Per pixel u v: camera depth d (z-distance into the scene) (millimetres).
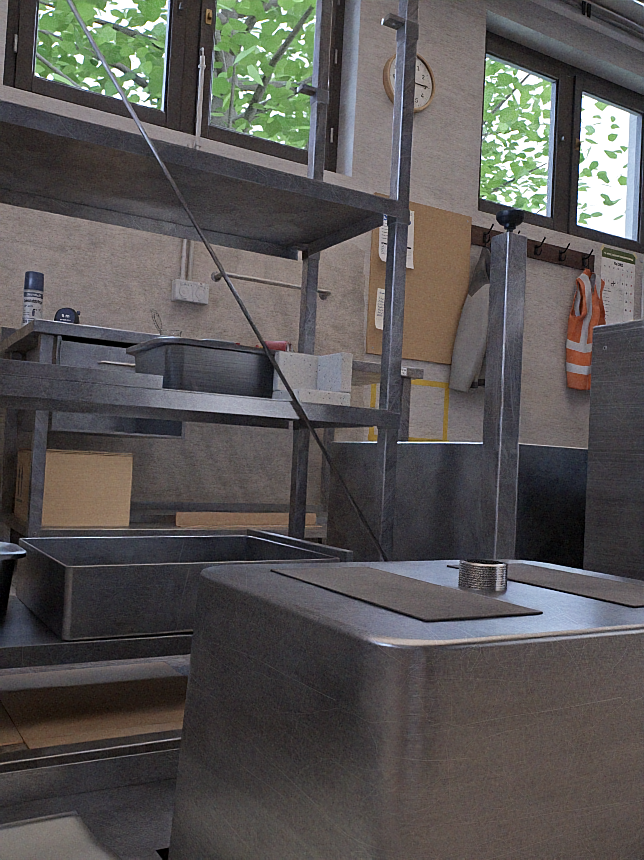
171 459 3405
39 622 1336
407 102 1549
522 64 4613
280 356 1496
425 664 519
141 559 1677
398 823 510
